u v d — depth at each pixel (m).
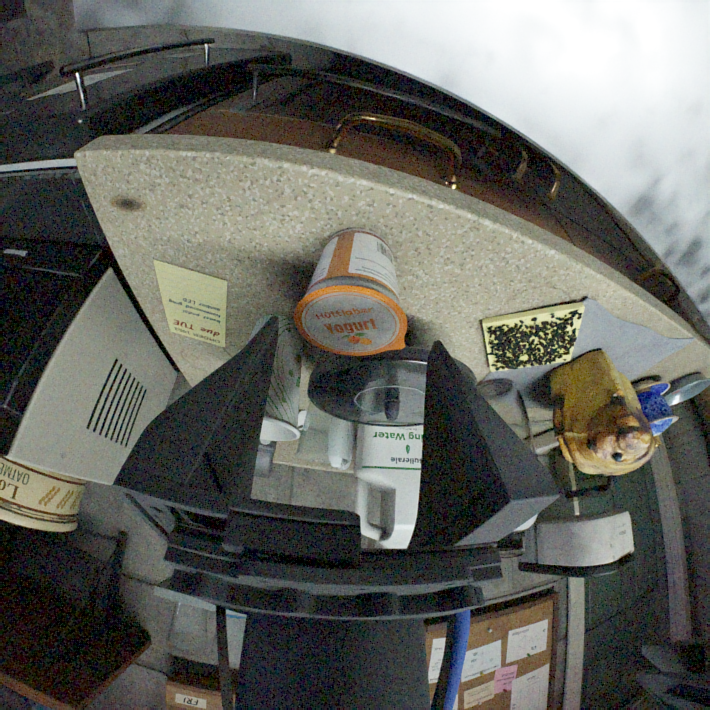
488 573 0.052
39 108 0.140
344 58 0.607
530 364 0.298
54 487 0.211
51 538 0.340
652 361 0.289
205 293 0.248
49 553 0.318
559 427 0.280
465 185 0.265
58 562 0.317
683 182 0.079
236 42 0.542
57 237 0.243
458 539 0.081
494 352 0.288
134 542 0.413
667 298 0.332
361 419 0.311
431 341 0.294
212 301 0.258
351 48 0.070
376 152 0.254
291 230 0.189
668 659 0.104
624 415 0.214
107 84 0.195
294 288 0.240
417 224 0.178
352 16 0.060
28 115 0.128
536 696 0.338
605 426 0.228
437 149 0.320
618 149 0.081
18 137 0.127
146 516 0.057
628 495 0.827
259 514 0.052
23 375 0.161
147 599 0.357
